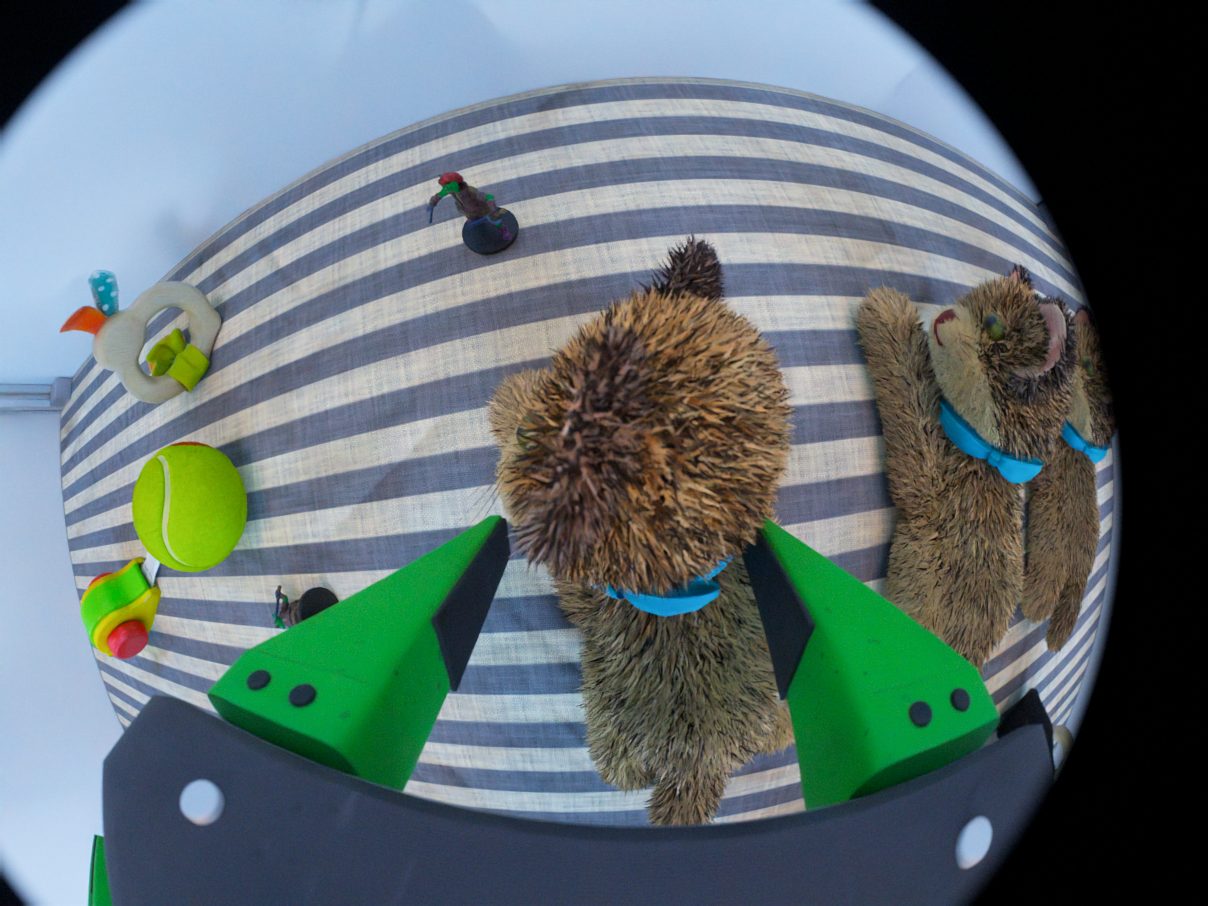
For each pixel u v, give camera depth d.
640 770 0.129
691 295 0.075
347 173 0.177
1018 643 0.089
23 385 0.234
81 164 0.074
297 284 0.190
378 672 0.059
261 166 0.162
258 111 0.117
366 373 0.182
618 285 0.151
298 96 0.117
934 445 0.094
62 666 0.275
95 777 0.258
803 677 0.055
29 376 0.231
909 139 0.079
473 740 0.186
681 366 0.065
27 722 0.189
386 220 0.173
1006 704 0.089
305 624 0.071
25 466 0.260
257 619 0.216
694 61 0.107
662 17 0.079
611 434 0.054
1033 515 0.081
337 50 0.094
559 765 0.176
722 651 0.101
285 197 0.189
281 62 0.089
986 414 0.059
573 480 0.055
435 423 0.176
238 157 0.145
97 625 0.199
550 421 0.075
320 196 0.183
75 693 0.282
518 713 0.178
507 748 0.182
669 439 0.065
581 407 0.051
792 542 0.079
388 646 0.064
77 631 0.314
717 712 0.098
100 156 0.080
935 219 0.091
